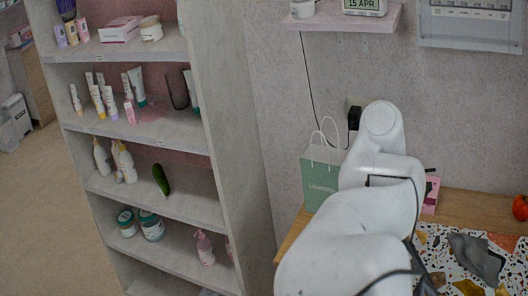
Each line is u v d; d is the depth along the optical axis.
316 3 1.194
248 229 1.515
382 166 0.599
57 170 3.533
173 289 2.079
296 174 1.535
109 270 2.408
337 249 0.380
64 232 2.779
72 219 2.892
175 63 1.566
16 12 4.236
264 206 1.620
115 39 1.395
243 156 1.442
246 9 1.332
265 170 1.600
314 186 1.221
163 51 1.204
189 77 1.432
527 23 0.922
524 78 0.985
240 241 1.467
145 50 1.252
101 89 1.694
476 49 0.961
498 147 1.108
